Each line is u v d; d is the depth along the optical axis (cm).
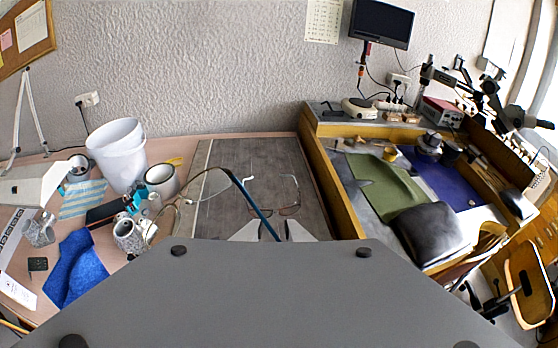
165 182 55.6
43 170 31.3
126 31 57.3
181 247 6.7
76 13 42.7
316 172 74.0
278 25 69.4
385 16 60.9
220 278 5.3
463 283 103.1
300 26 70.6
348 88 91.1
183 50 69.4
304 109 91.3
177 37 65.3
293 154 73.9
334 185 56.9
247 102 89.6
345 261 6.4
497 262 96.6
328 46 77.2
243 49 74.0
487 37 69.4
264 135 91.6
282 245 8.0
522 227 43.0
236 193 57.6
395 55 81.2
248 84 84.2
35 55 43.0
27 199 27.1
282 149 75.8
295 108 94.9
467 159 71.4
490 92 54.1
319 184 71.2
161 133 91.5
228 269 5.8
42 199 28.8
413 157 78.1
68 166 39.5
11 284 16.5
